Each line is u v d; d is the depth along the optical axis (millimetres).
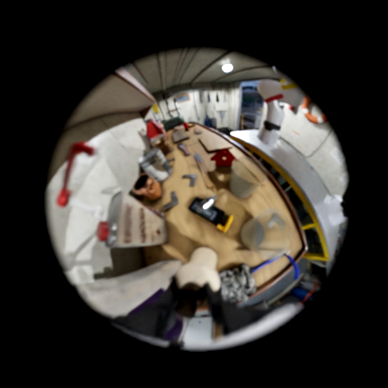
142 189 210
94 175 105
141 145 426
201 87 792
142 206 165
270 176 227
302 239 100
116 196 116
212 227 211
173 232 224
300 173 175
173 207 262
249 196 227
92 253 51
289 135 547
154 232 172
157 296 51
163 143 368
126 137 258
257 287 96
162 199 286
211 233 204
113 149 179
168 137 629
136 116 341
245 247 167
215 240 194
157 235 178
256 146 294
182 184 298
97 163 112
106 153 146
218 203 239
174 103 1139
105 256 80
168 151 429
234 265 151
